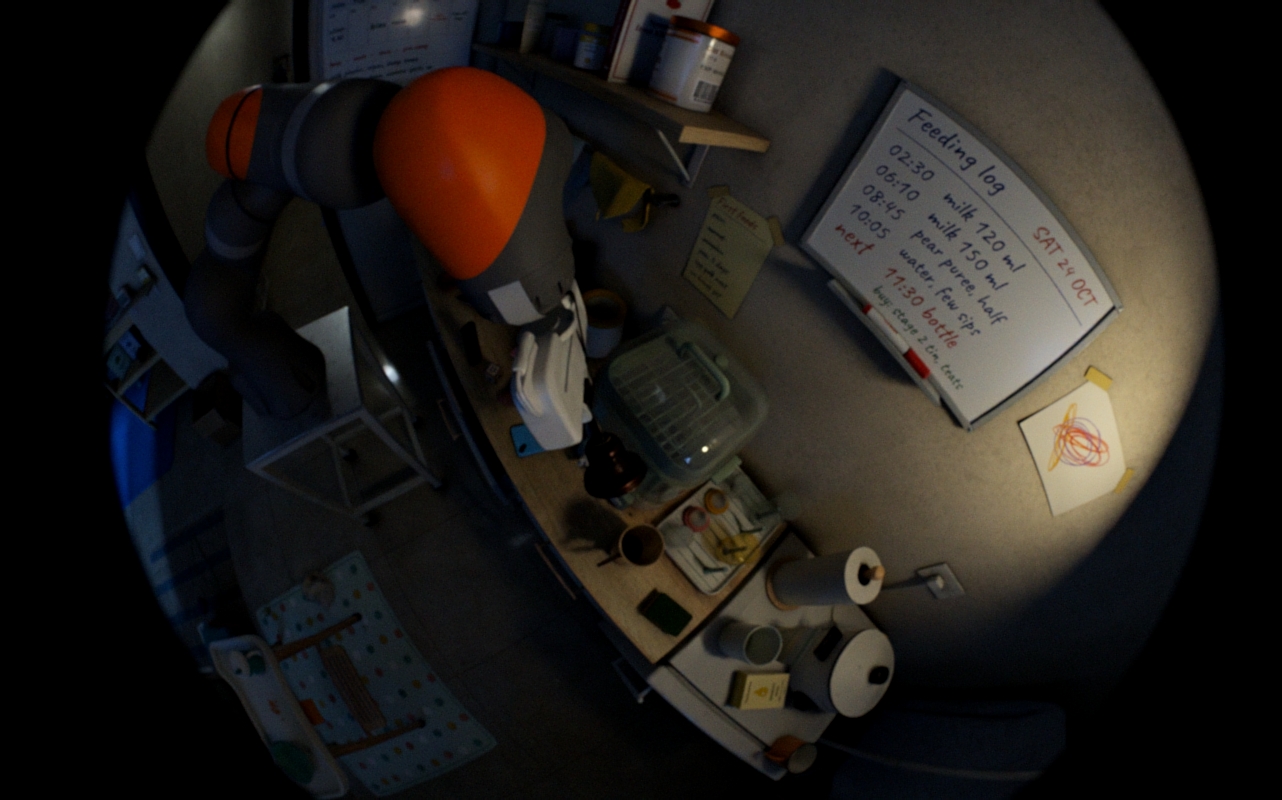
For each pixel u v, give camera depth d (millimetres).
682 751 767
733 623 543
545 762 604
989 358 303
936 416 397
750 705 408
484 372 692
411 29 574
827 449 586
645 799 557
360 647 622
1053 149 145
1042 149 158
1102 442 171
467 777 425
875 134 308
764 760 345
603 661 990
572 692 865
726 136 369
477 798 356
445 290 817
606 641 1050
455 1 588
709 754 769
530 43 515
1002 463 318
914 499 462
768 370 629
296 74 359
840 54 286
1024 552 286
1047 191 175
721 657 503
